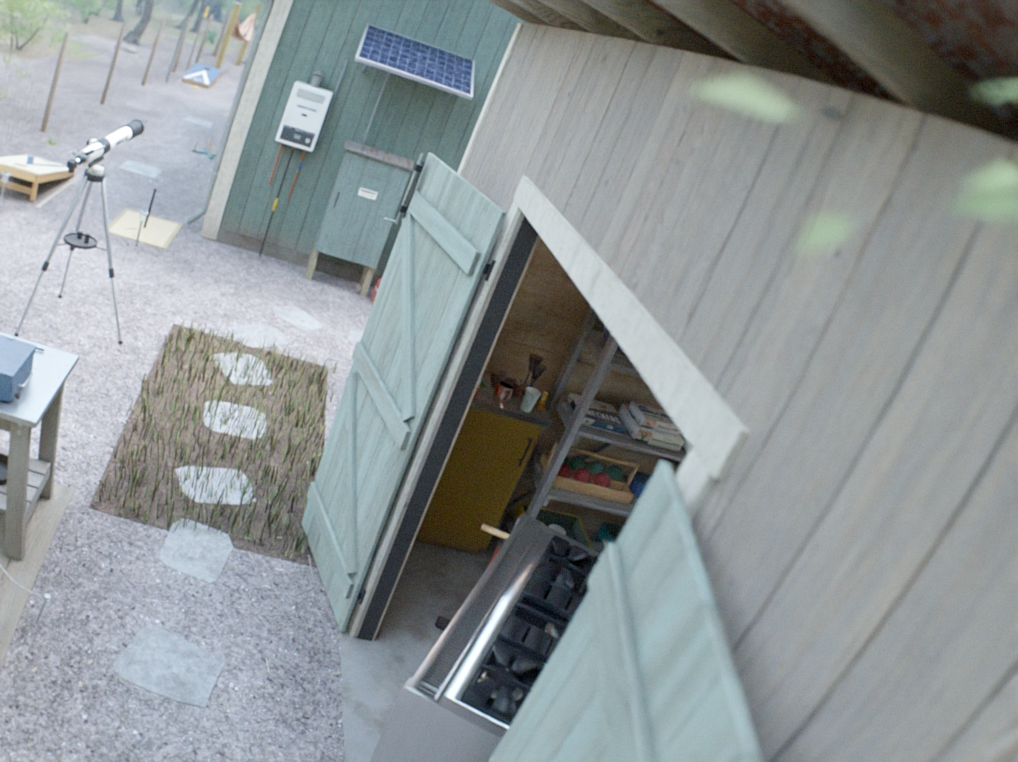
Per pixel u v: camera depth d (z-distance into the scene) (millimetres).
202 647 3065
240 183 7106
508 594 2726
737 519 1216
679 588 1088
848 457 1020
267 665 3134
